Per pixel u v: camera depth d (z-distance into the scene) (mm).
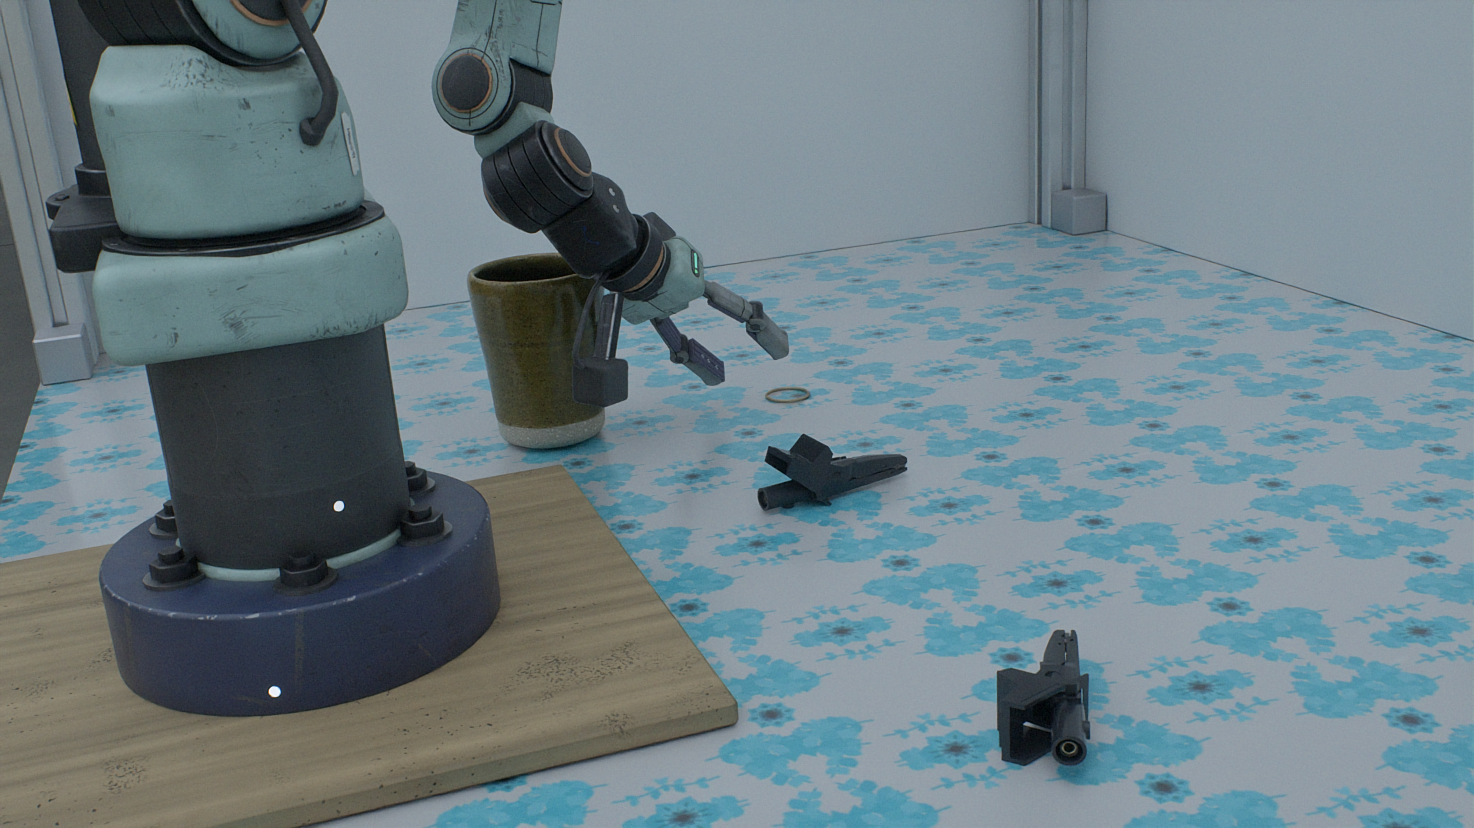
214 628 594
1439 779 532
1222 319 1106
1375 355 1000
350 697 612
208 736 594
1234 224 1235
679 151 1337
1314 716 578
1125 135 1362
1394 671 606
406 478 672
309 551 615
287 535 619
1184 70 1264
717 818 539
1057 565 722
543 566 730
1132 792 537
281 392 602
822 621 681
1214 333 1073
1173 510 776
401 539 650
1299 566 703
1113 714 589
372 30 1222
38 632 696
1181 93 1274
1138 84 1330
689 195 1352
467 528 662
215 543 624
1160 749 563
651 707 593
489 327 898
